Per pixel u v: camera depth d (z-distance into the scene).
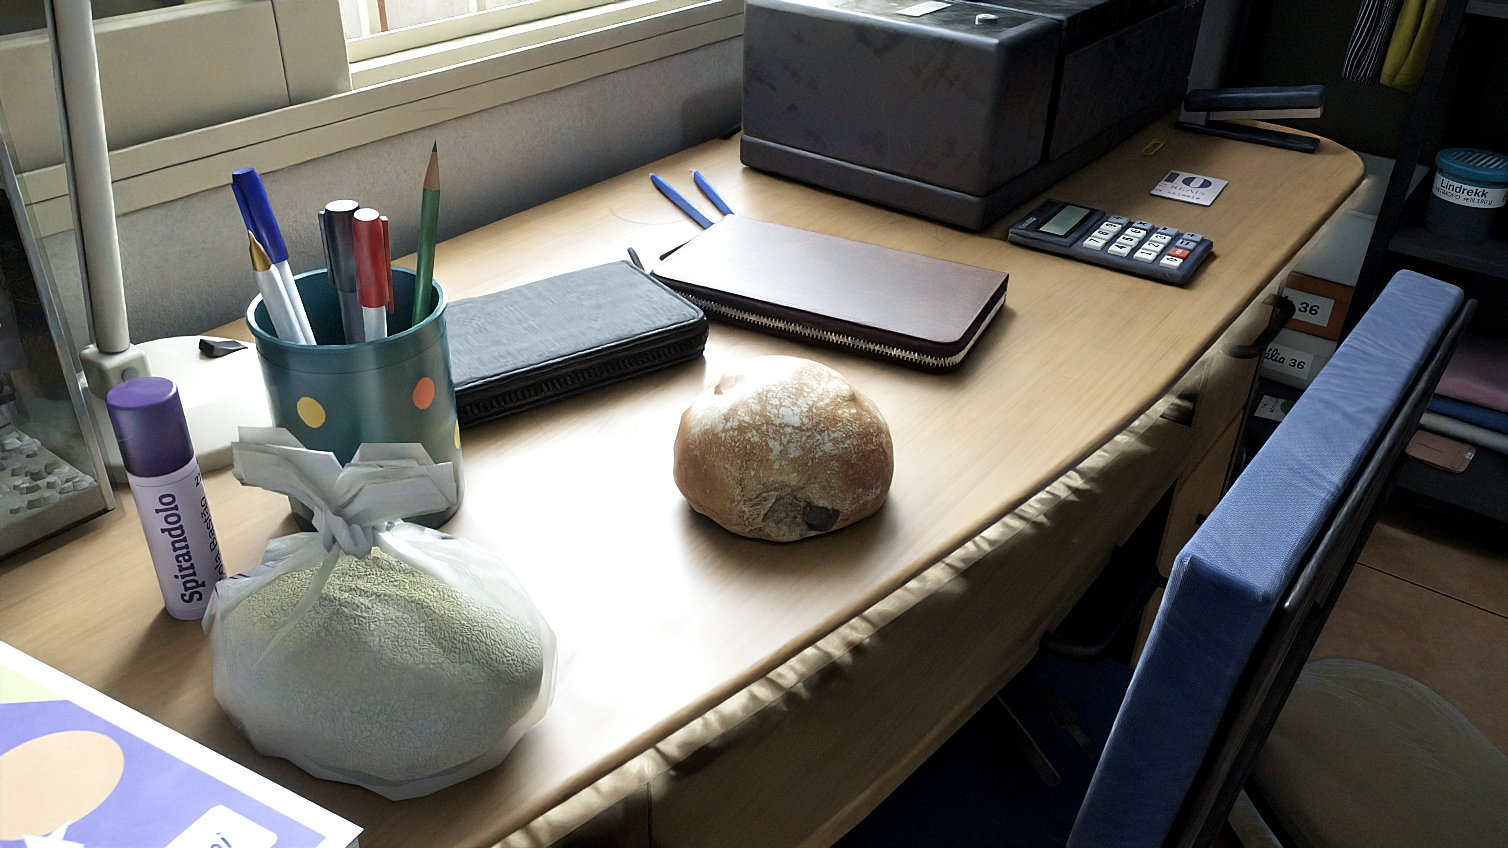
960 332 0.663
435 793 0.403
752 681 0.460
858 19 0.825
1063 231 0.819
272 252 0.486
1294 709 1.359
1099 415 0.633
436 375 0.498
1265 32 2.222
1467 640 1.749
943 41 0.792
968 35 0.785
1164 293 0.769
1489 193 1.695
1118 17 0.913
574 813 0.415
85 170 0.522
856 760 0.592
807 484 0.514
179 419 0.436
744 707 0.462
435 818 0.394
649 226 0.836
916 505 0.557
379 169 0.769
